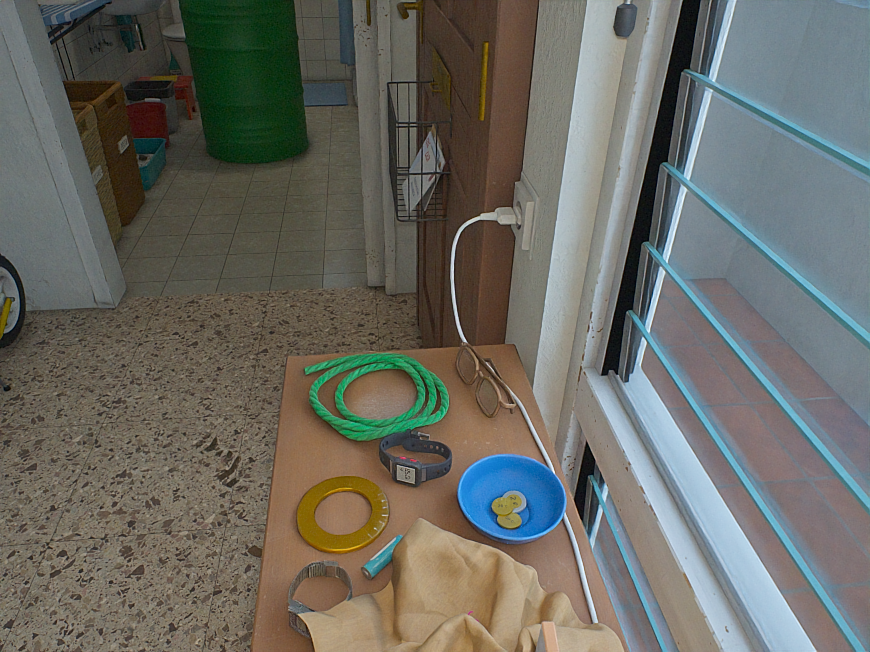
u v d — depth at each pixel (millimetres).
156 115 3524
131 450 1711
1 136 1913
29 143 1934
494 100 809
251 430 1780
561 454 913
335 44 4865
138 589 1375
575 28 635
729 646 512
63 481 1619
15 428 1774
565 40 666
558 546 623
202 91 3343
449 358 870
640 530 654
